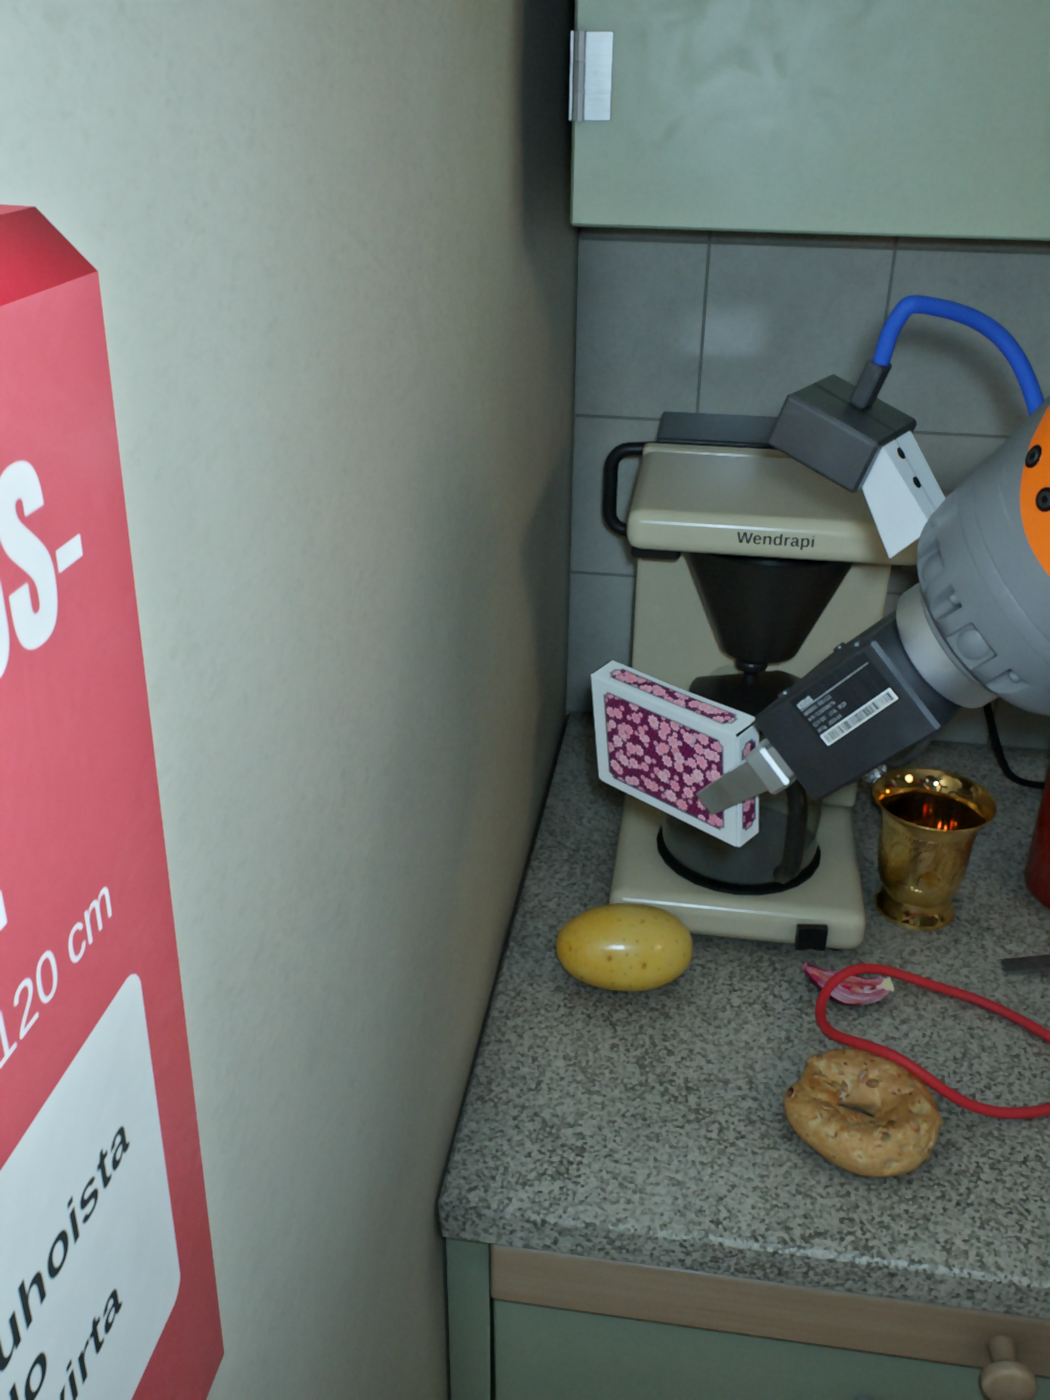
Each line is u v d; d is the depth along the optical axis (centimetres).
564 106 92.3
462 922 76.5
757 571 82.7
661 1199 74.5
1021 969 92.6
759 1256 72.1
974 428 109.1
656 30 70.3
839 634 98.0
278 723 39.6
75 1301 20.5
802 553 80.5
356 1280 56.2
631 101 72.1
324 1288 50.7
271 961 40.7
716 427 97.6
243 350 34.2
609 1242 73.4
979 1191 75.3
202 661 33.1
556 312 97.0
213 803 34.7
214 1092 36.5
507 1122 79.7
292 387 38.4
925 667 49.9
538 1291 76.9
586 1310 77.0
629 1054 85.1
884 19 68.4
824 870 97.2
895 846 95.1
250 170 33.7
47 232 17.2
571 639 124.0
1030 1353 72.9
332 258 41.2
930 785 98.8
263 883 39.4
